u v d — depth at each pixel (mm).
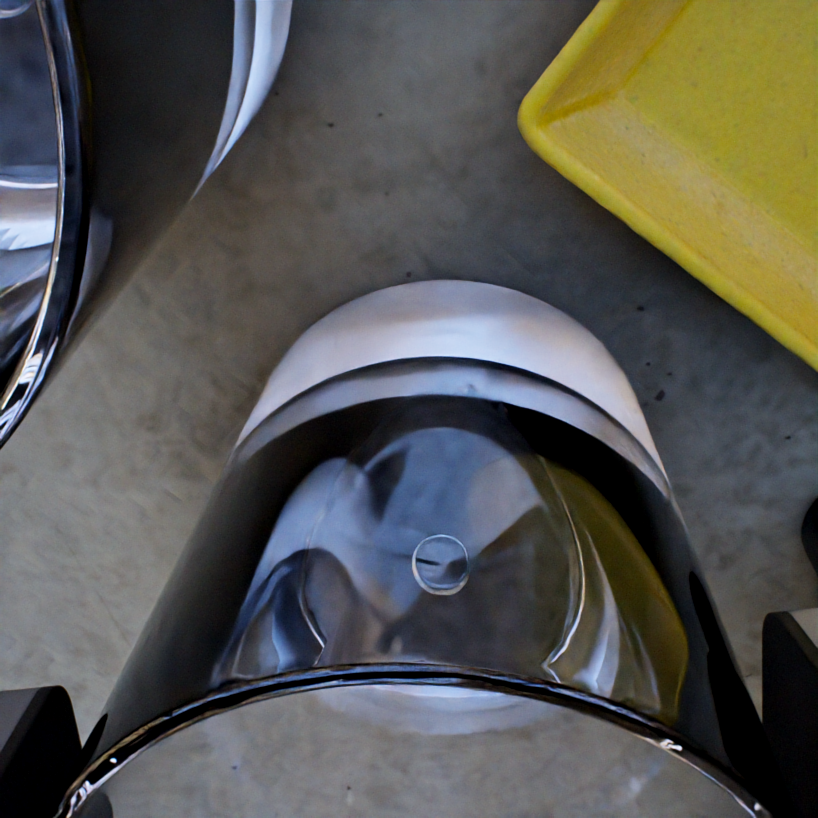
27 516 199
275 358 180
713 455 184
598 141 146
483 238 168
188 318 178
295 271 172
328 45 155
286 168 164
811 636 107
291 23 154
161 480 194
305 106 160
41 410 188
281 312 176
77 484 195
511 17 152
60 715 115
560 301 172
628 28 139
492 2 151
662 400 179
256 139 162
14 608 210
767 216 157
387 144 161
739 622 200
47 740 110
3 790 98
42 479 195
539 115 139
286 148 163
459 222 167
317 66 157
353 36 154
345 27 154
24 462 194
